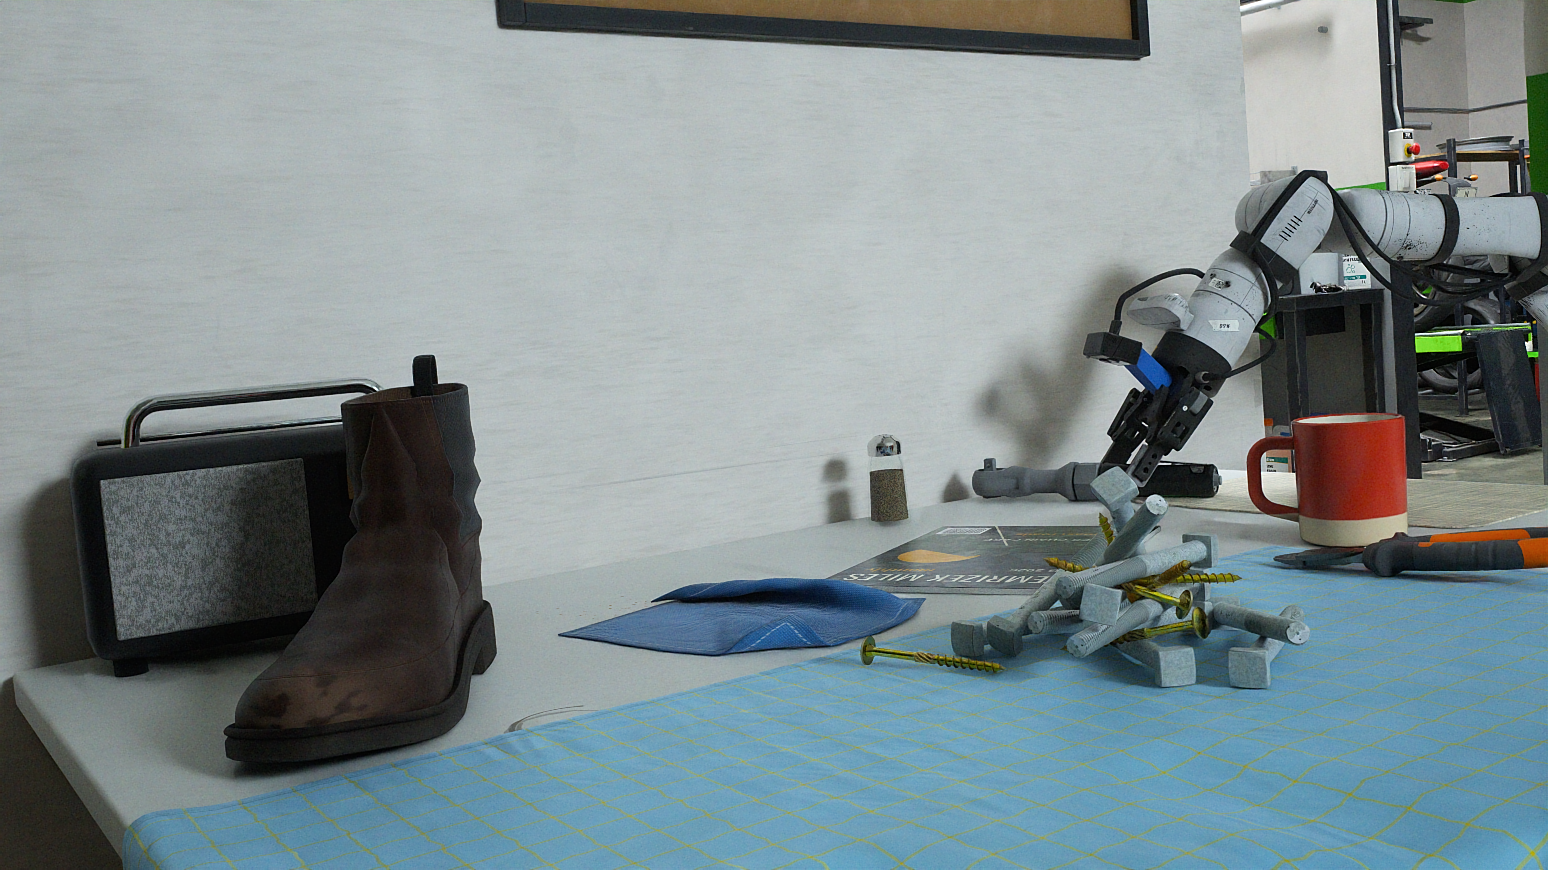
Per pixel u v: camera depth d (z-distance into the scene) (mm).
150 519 963
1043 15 1596
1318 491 1083
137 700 902
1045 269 1610
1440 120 13505
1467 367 9528
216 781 711
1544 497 1219
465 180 1223
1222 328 1400
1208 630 757
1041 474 1454
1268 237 1408
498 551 1245
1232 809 570
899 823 567
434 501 856
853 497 1462
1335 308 4928
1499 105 13482
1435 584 923
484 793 654
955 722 705
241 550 989
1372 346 4924
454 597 842
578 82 1282
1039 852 525
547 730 750
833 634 919
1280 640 723
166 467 970
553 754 707
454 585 849
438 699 760
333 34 1159
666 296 1336
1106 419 1669
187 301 1099
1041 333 1608
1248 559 1057
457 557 868
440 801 648
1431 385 9302
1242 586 965
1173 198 1729
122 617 957
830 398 1444
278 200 1136
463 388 909
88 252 1059
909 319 1500
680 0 1334
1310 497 1091
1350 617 852
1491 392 6826
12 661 1035
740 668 856
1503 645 756
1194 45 1747
